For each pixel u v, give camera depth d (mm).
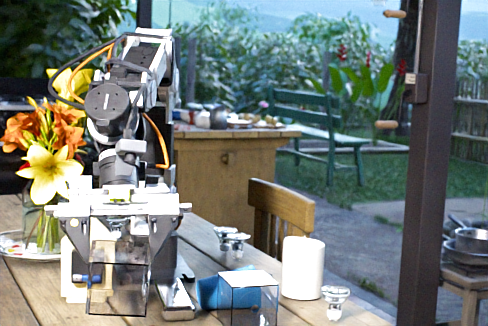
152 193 1061
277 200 1978
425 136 2518
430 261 2593
